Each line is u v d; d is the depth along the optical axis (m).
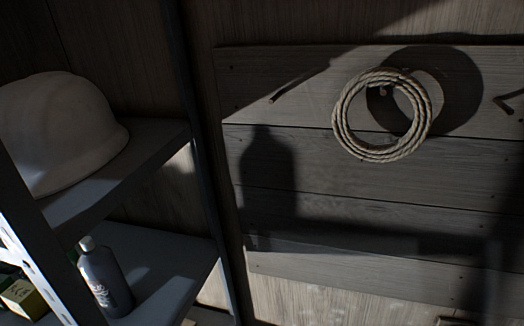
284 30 0.512
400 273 0.693
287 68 0.526
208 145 0.686
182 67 0.565
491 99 0.455
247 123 0.606
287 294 0.886
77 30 0.628
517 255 0.580
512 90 0.440
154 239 0.847
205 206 0.773
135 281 0.725
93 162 0.484
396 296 0.735
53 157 0.451
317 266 0.760
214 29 0.545
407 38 0.463
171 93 0.643
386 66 0.477
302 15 0.491
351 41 0.490
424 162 0.540
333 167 0.601
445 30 0.442
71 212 0.394
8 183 0.296
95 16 0.599
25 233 0.317
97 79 0.681
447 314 0.746
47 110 0.439
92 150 0.493
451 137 0.503
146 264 0.769
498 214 0.548
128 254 0.804
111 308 0.617
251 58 0.535
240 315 1.022
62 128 0.452
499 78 0.437
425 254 0.645
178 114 0.666
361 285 0.750
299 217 0.693
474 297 0.666
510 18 0.410
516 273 0.602
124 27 0.594
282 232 0.733
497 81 0.440
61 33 0.644
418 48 0.450
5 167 0.292
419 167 0.547
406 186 0.575
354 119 0.538
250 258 0.818
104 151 0.507
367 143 0.516
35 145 0.432
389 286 0.725
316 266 0.761
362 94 0.511
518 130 0.465
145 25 0.579
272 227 0.734
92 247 0.564
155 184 0.804
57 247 0.355
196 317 1.012
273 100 0.500
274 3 0.493
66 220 0.380
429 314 0.764
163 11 0.541
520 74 0.426
